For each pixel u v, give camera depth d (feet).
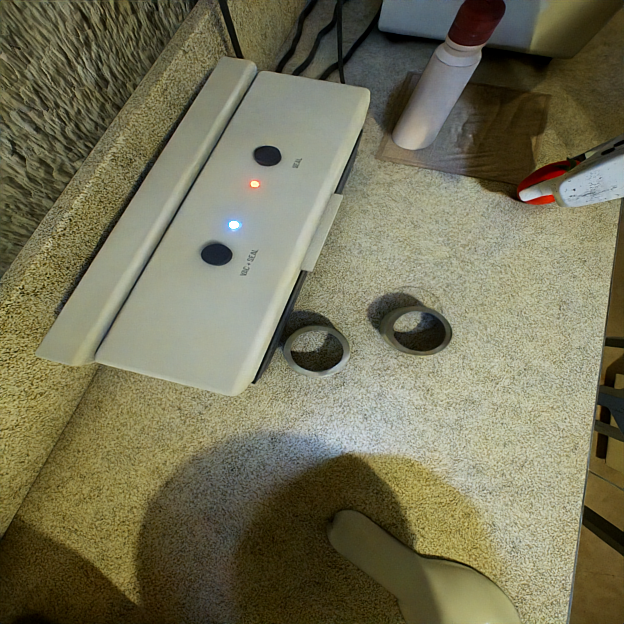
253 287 0.417
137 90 0.518
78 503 0.599
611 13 0.716
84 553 0.575
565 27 0.767
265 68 0.879
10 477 0.541
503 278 0.718
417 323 0.691
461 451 0.617
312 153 0.478
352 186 0.793
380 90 0.882
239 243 0.436
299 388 0.654
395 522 0.584
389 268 0.728
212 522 0.587
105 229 0.532
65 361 0.386
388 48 0.927
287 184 0.463
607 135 0.829
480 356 0.669
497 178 0.791
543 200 0.704
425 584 0.526
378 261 0.734
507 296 0.706
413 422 0.633
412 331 0.686
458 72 0.566
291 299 0.554
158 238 0.452
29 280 0.433
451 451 0.617
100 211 0.507
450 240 0.747
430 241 0.747
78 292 0.411
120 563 0.570
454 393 0.648
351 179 0.799
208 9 0.573
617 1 0.691
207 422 0.637
